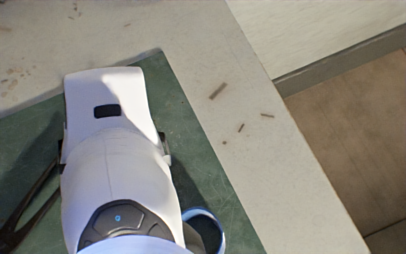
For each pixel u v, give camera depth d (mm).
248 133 1242
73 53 1333
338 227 1167
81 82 846
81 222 734
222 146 1238
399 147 2095
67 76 851
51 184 1237
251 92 1271
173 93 1281
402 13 2130
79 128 847
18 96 1310
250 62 1293
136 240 533
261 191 1201
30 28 1362
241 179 1212
